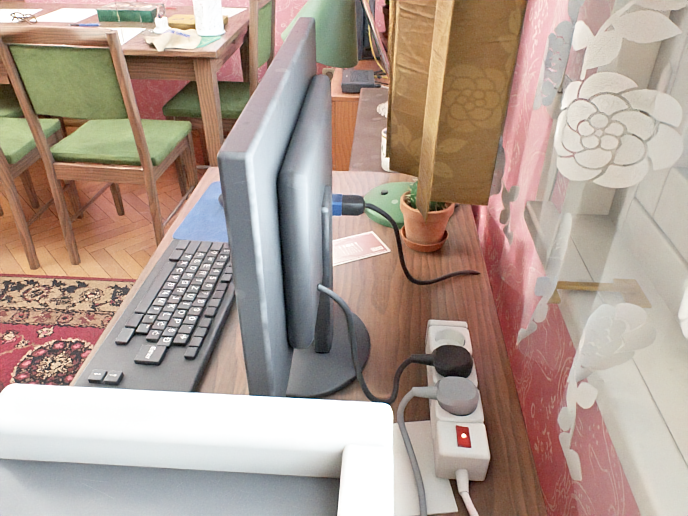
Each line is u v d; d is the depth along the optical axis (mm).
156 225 2085
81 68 1758
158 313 777
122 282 2115
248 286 422
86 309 1981
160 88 3312
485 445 574
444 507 561
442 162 628
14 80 1814
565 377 698
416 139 685
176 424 398
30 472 406
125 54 2051
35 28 1689
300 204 465
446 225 943
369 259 931
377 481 362
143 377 684
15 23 2376
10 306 1993
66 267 2212
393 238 986
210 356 739
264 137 406
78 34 1688
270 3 2413
